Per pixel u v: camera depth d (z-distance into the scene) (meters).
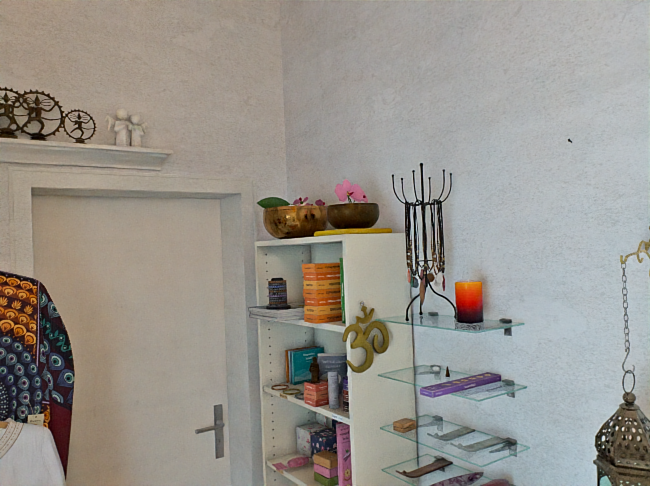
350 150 1.998
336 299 1.750
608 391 1.229
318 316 1.710
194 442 2.325
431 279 1.596
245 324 2.242
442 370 1.649
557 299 1.327
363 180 1.940
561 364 1.323
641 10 1.149
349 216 1.655
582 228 1.270
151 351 2.235
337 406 1.728
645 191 1.152
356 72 1.956
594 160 1.242
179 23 2.132
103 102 1.962
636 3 1.157
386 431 1.576
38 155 1.805
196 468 2.327
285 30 2.358
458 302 1.443
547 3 1.328
